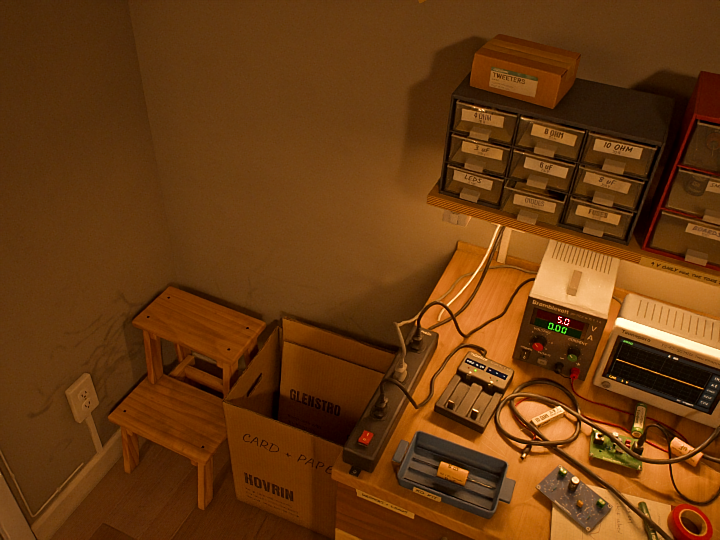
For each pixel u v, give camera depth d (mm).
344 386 1781
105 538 1771
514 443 1090
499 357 1233
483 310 1327
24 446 1585
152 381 1884
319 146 1480
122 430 1838
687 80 1095
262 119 1502
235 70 1455
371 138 1412
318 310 1796
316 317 1816
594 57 1134
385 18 1246
